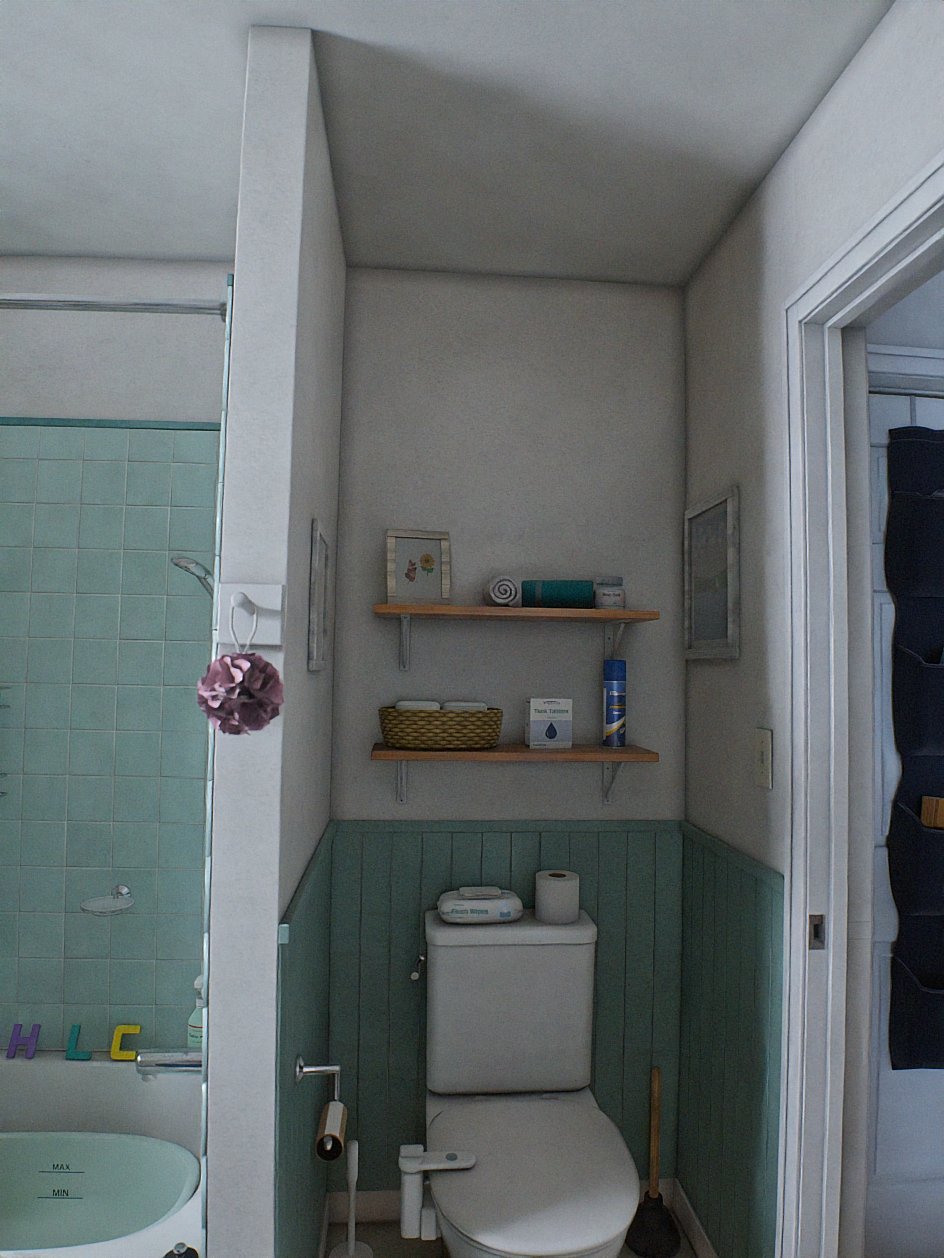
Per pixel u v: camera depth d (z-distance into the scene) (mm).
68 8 1185
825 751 1401
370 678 1975
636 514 2056
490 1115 1604
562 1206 1321
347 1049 1912
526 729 1912
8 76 1330
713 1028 1772
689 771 1997
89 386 1957
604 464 2057
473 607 1804
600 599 1906
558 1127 1562
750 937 1601
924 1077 1696
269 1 1181
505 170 1612
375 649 1980
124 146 1534
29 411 1941
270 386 1195
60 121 1454
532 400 2051
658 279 2064
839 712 1396
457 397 2034
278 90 1223
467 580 2009
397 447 2014
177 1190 1600
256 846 1154
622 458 2062
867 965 1385
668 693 2036
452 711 1806
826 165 1360
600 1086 1958
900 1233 1669
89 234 1865
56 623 1910
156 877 1897
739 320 1738
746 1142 1573
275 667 1172
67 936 1869
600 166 1591
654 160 1565
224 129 1487
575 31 1236
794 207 1480
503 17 1210
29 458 1927
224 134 1502
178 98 1398
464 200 1723
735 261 1761
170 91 1380
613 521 2050
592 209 1747
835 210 1331
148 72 1331
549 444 2048
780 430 1537
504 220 1801
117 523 1936
